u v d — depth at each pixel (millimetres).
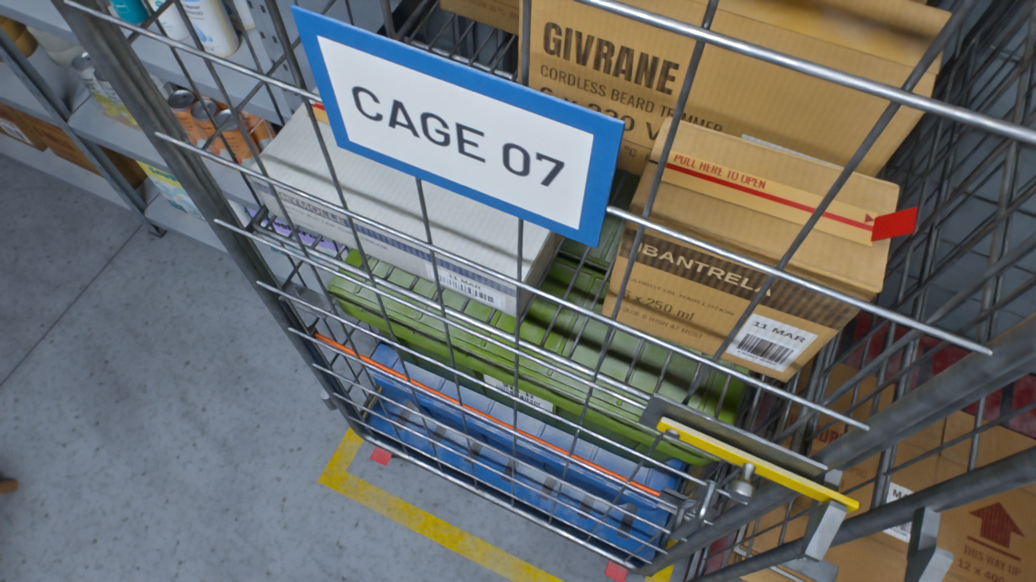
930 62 253
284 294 850
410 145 440
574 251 1010
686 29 282
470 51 1582
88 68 1457
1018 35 1065
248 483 1650
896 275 1613
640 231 417
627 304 730
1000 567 1355
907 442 1472
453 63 359
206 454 1683
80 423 1720
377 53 379
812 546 574
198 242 1876
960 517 1399
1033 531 1387
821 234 578
